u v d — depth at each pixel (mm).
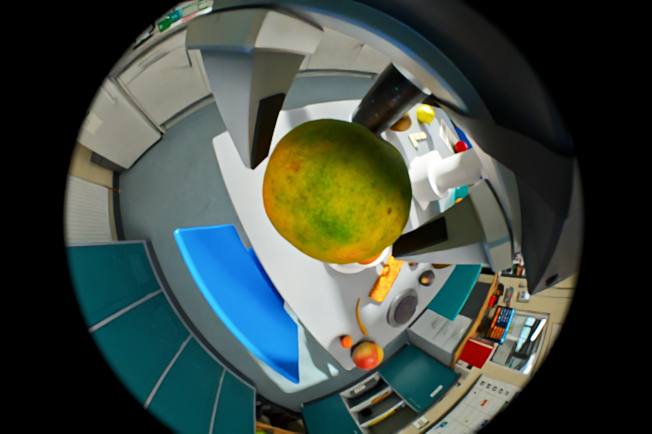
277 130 282
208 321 740
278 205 51
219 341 738
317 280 287
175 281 689
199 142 807
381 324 326
